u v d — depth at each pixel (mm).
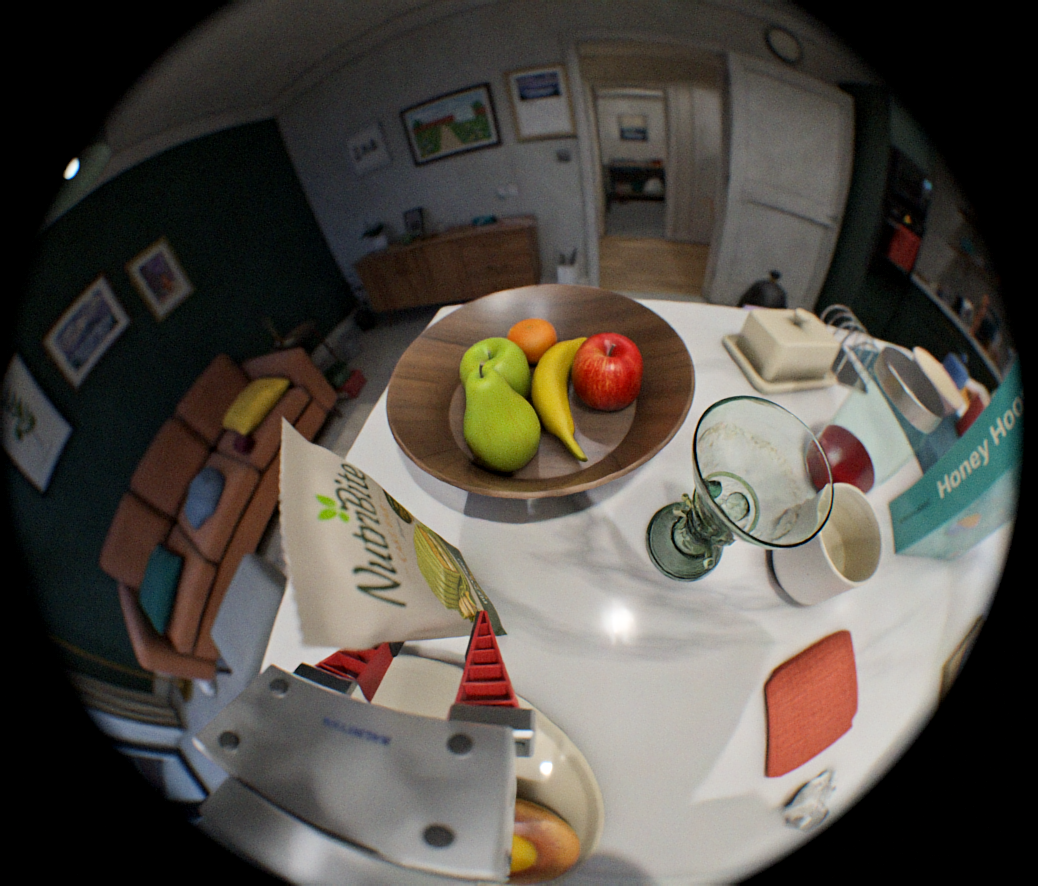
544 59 858
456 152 1490
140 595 491
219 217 1084
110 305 493
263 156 1178
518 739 53
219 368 1264
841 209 771
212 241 1110
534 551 220
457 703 66
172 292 929
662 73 1316
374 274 2036
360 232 2113
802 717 66
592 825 62
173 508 917
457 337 353
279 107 962
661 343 266
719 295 1849
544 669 160
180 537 868
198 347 1232
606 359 240
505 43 775
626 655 155
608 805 76
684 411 190
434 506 262
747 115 719
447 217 1953
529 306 365
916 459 136
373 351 2304
